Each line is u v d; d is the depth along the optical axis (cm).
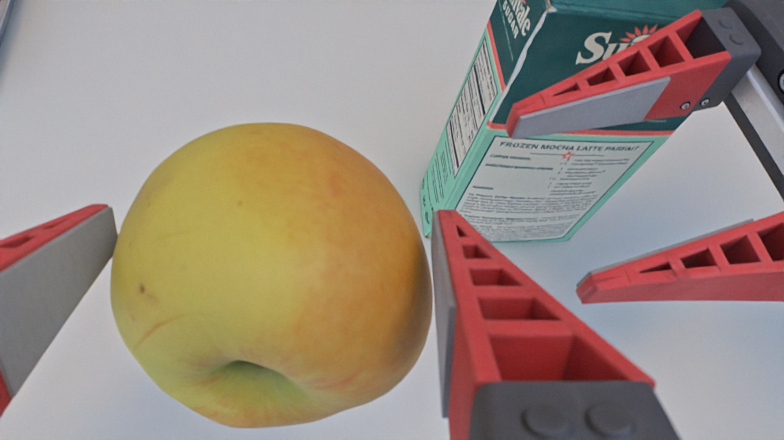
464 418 6.5
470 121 25.0
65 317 10.2
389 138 35.8
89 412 25.4
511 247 33.7
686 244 13.2
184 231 10.0
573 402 5.5
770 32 15.7
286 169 10.8
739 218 38.1
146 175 31.6
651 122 23.7
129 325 10.4
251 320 9.6
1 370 8.4
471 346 6.5
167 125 33.3
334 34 39.0
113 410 25.7
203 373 11.1
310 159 11.2
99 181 30.9
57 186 30.3
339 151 12.0
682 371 32.0
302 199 10.3
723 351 33.1
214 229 9.9
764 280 13.3
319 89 36.6
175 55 35.8
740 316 34.4
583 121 16.0
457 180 27.1
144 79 34.5
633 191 37.4
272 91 35.8
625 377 5.9
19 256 8.9
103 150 31.8
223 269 9.6
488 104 22.8
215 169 10.7
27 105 32.2
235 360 11.6
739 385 32.2
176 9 37.6
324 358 10.1
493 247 9.8
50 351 26.3
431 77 38.8
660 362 32.0
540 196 28.3
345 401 11.4
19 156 30.6
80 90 33.4
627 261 13.2
